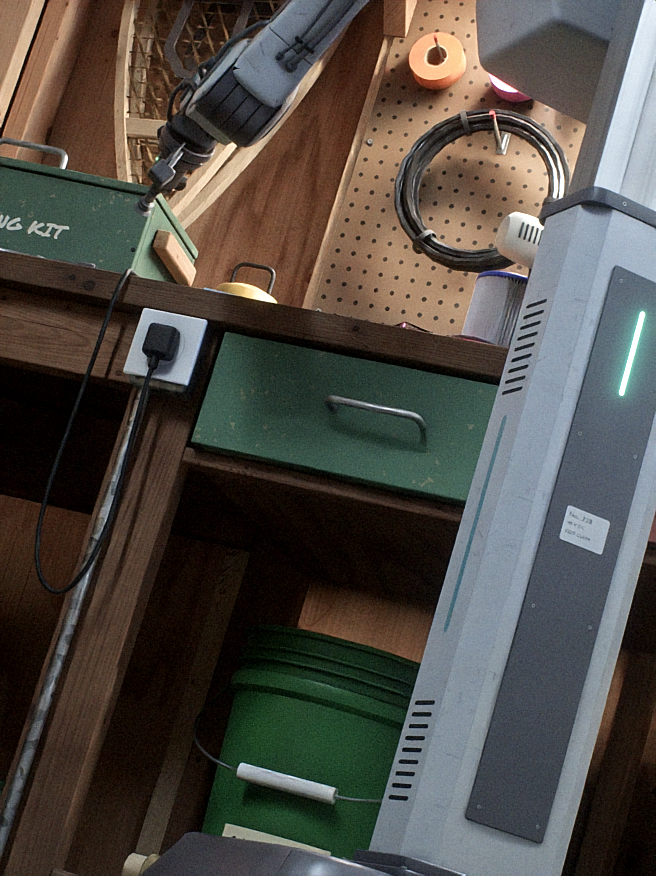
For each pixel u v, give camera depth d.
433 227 3.313
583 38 2.215
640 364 2.047
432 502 2.528
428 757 1.943
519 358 2.066
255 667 2.799
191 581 3.338
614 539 2.015
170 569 3.353
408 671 2.744
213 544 3.347
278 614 3.136
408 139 3.369
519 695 1.959
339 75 3.544
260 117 2.353
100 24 3.689
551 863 1.955
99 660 2.571
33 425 3.328
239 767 2.706
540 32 2.232
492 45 2.317
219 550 3.342
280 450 2.575
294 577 3.147
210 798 2.807
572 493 2.003
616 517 2.018
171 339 2.598
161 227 2.910
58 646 2.562
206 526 3.206
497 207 3.296
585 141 2.144
